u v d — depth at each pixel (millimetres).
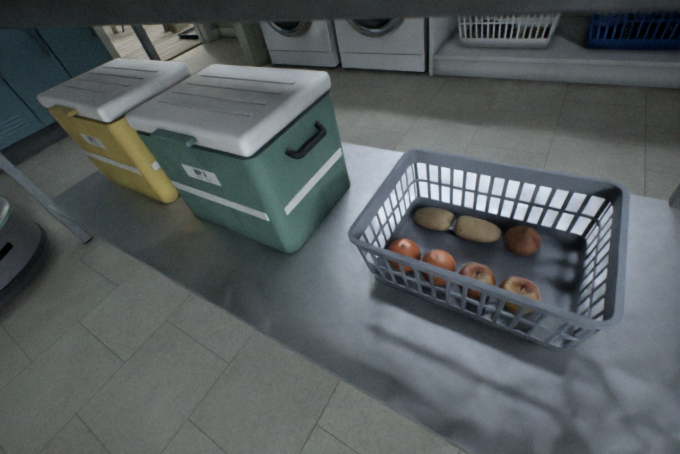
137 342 1030
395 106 1806
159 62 1107
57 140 2286
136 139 991
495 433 533
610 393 544
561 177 681
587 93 1570
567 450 503
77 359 1024
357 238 687
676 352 569
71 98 995
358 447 737
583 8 100
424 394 591
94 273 1285
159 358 978
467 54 1833
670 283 654
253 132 650
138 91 964
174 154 822
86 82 1090
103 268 1296
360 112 1827
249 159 668
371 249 629
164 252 974
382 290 756
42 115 2149
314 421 789
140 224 1091
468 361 617
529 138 1406
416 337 666
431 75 1983
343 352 670
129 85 983
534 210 843
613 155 1246
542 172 695
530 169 706
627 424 513
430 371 616
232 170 721
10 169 1163
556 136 1384
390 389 606
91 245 1411
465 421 552
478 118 1581
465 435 538
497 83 1789
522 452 511
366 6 133
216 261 912
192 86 883
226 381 894
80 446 841
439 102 1753
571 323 498
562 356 595
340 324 715
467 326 664
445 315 688
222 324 1022
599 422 520
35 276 1333
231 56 2987
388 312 715
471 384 589
